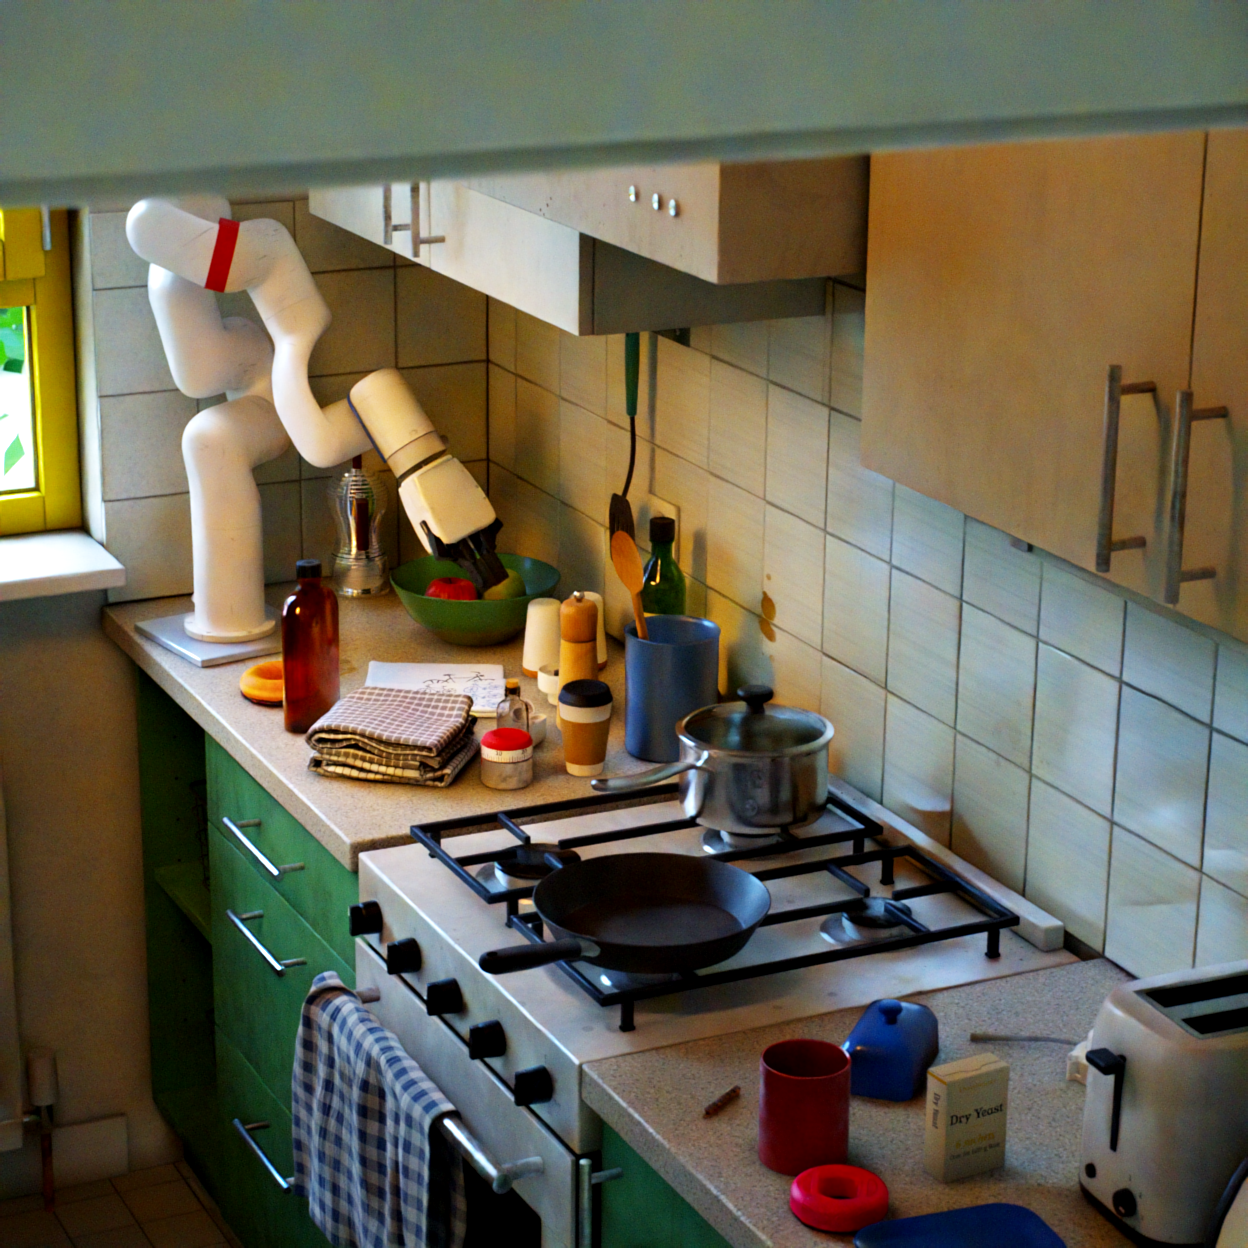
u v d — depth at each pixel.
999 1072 2.627
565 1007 2.987
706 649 3.606
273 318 3.879
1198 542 2.331
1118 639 3.000
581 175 2.930
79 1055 4.420
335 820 3.449
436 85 0.637
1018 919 3.113
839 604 3.514
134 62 0.607
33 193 0.618
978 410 2.598
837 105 0.681
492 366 4.376
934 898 3.262
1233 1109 2.471
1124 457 2.407
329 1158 3.340
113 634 4.193
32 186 0.617
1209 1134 2.471
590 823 3.466
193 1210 4.398
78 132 0.606
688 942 3.028
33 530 4.259
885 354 2.730
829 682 3.560
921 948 3.133
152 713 4.282
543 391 4.220
